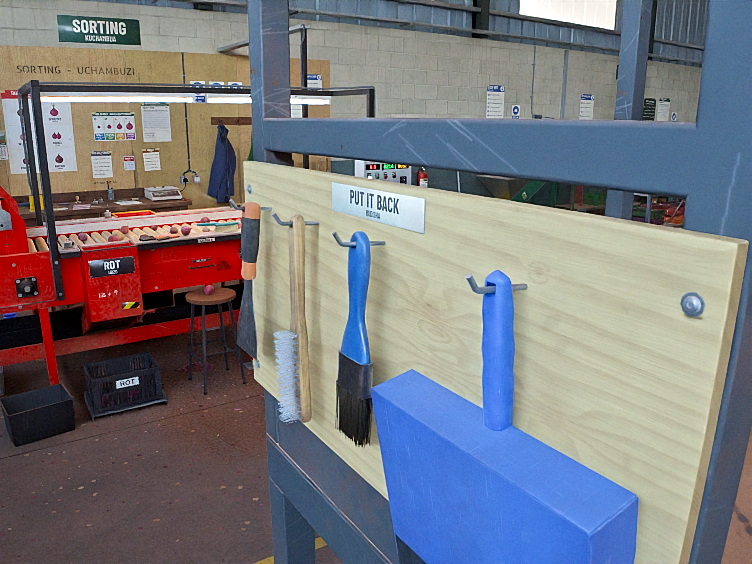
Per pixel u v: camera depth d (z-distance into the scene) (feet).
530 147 1.463
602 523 1.172
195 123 21.735
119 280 11.258
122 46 19.838
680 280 1.130
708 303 1.089
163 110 21.003
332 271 2.305
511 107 30.279
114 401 11.815
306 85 16.649
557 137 1.390
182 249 12.463
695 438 1.145
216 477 9.643
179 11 20.589
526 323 1.489
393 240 1.929
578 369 1.370
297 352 2.393
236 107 22.444
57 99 11.899
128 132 20.520
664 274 1.157
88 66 19.346
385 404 1.738
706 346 1.103
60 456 10.126
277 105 2.803
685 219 1.157
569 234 1.339
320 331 2.466
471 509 1.509
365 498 2.463
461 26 27.904
